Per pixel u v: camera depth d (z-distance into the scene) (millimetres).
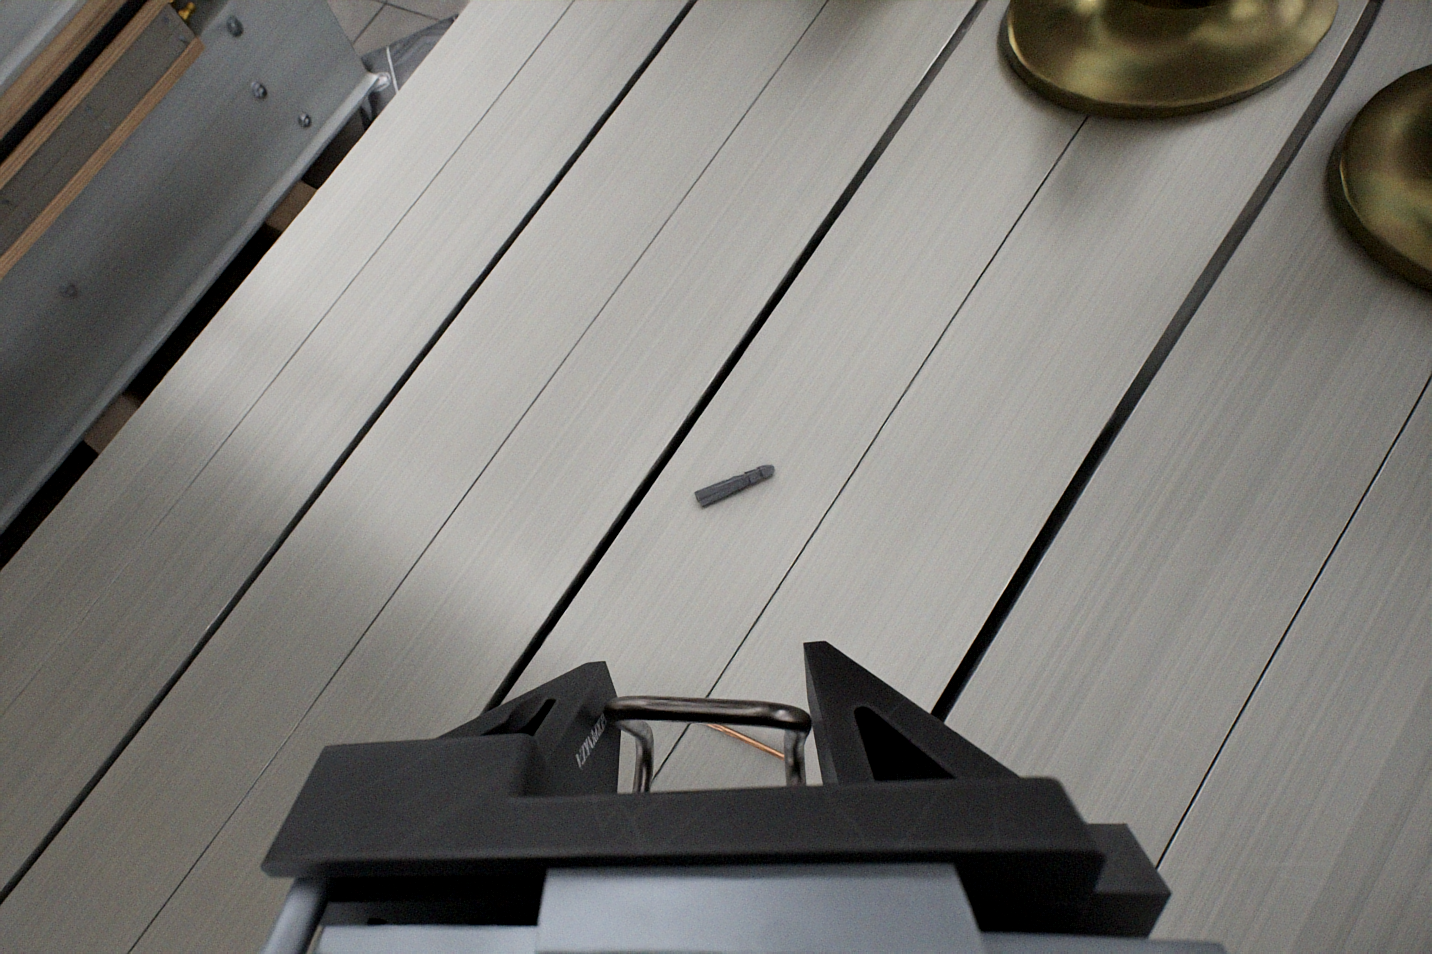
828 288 327
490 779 74
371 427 377
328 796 78
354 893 77
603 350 347
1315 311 272
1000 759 251
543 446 339
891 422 299
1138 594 256
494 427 349
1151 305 288
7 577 399
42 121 865
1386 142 276
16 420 1069
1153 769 239
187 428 401
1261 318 276
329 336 397
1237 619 247
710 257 349
